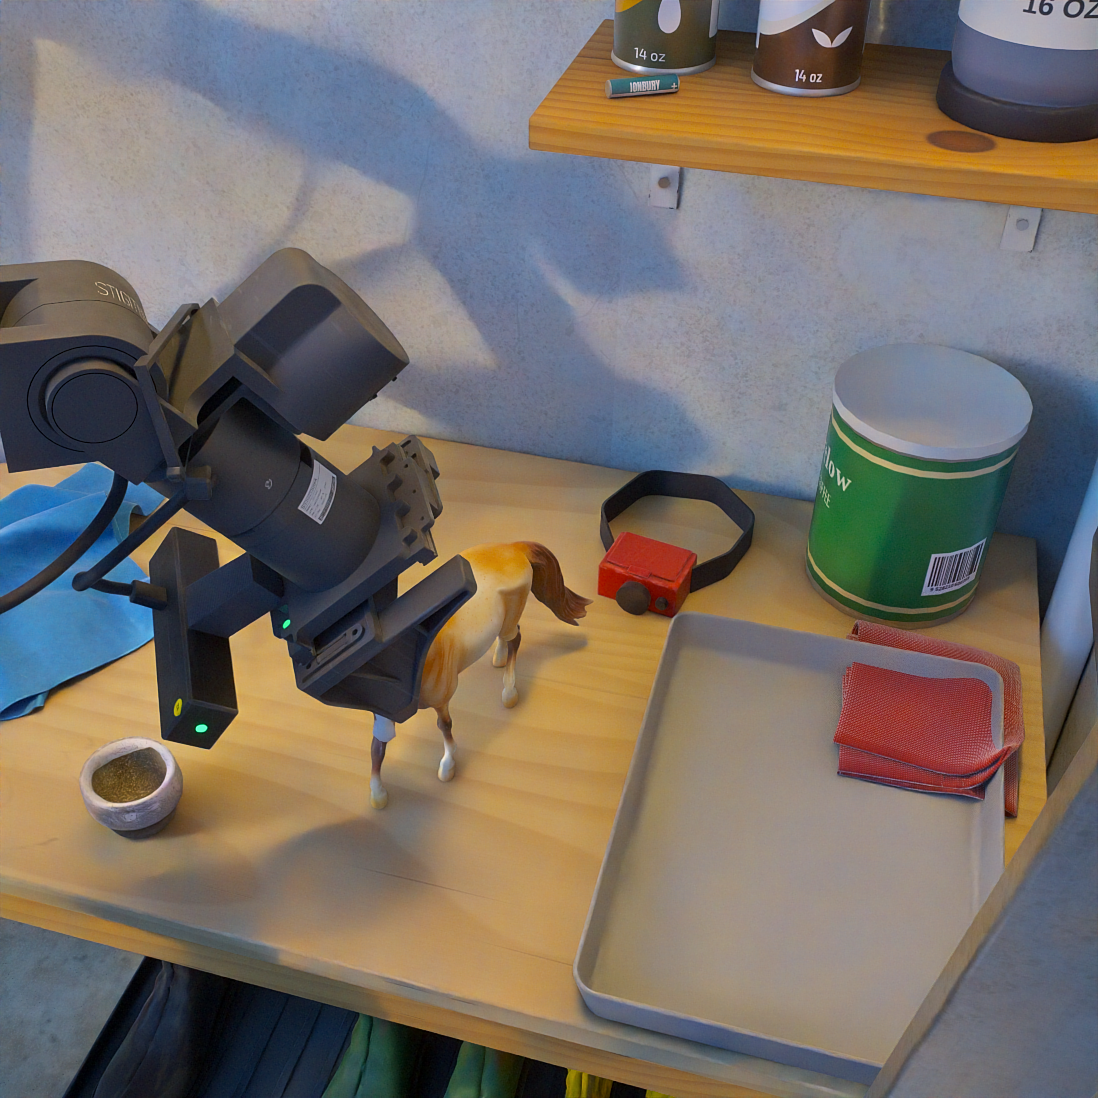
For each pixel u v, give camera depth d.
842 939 0.713
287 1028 1.526
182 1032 1.444
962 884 0.741
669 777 0.802
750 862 0.753
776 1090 0.662
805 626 0.919
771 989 0.689
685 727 0.834
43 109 1.026
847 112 0.729
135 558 0.974
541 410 1.077
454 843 0.768
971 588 0.916
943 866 0.750
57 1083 1.475
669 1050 0.667
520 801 0.793
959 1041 0.465
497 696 0.863
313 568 0.590
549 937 0.718
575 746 0.829
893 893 0.736
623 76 0.773
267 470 0.553
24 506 0.985
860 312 0.943
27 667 0.863
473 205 0.975
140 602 0.630
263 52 0.944
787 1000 0.684
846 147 0.689
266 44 0.939
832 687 0.862
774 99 0.744
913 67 0.788
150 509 1.018
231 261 1.068
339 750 0.825
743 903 0.731
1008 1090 0.478
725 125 0.712
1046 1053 0.456
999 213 0.870
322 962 0.708
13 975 1.583
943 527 0.856
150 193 1.048
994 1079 0.476
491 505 1.027
